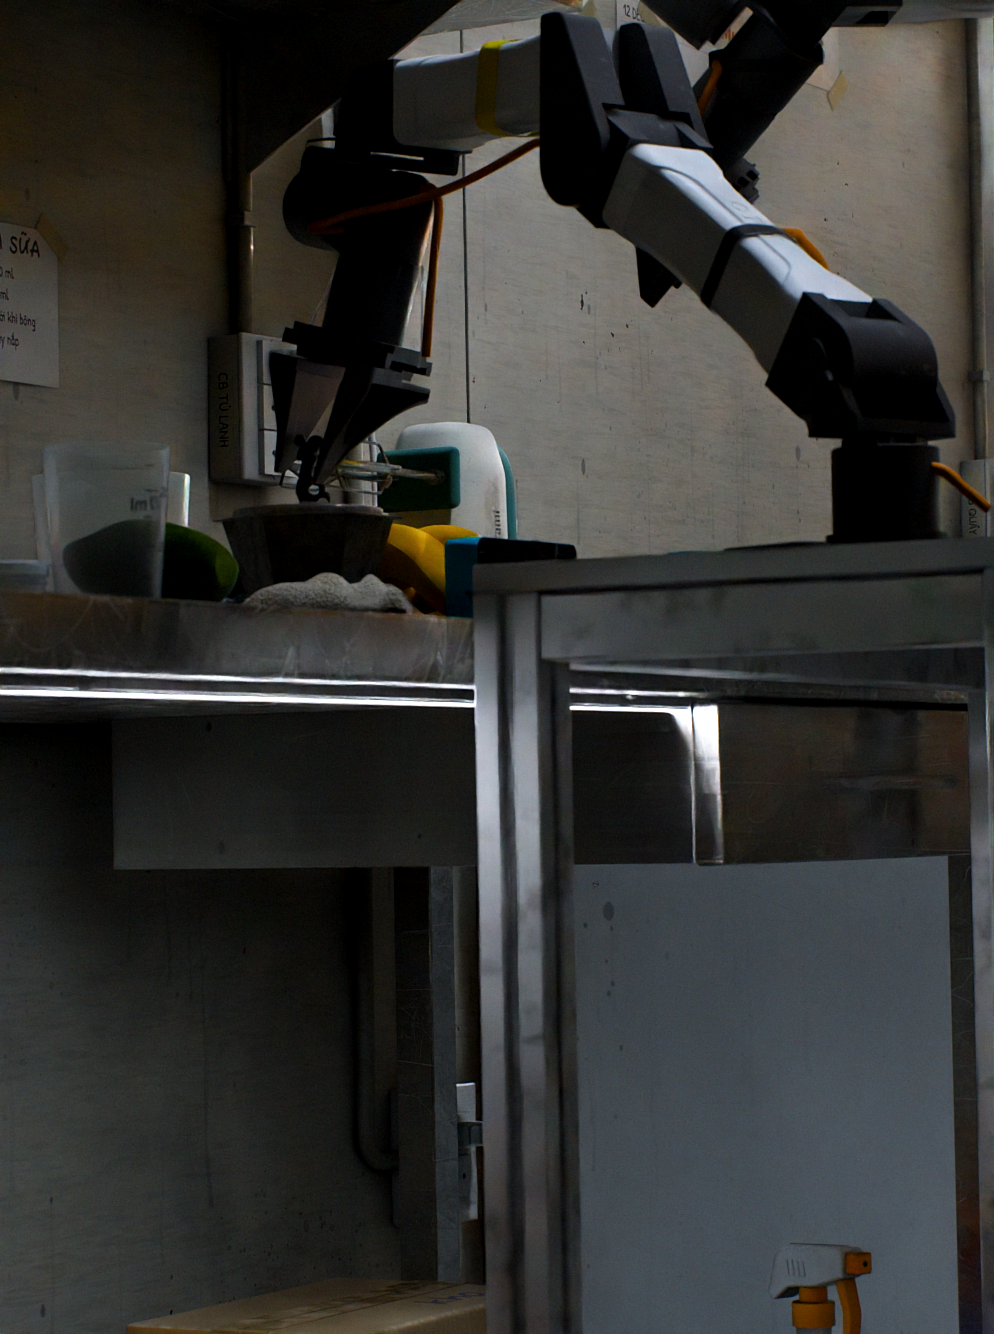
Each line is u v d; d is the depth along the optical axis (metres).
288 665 2.039
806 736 2.574
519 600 2.031
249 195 3.097
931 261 4.252
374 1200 3.227
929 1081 3.076
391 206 2.510
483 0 3.016
